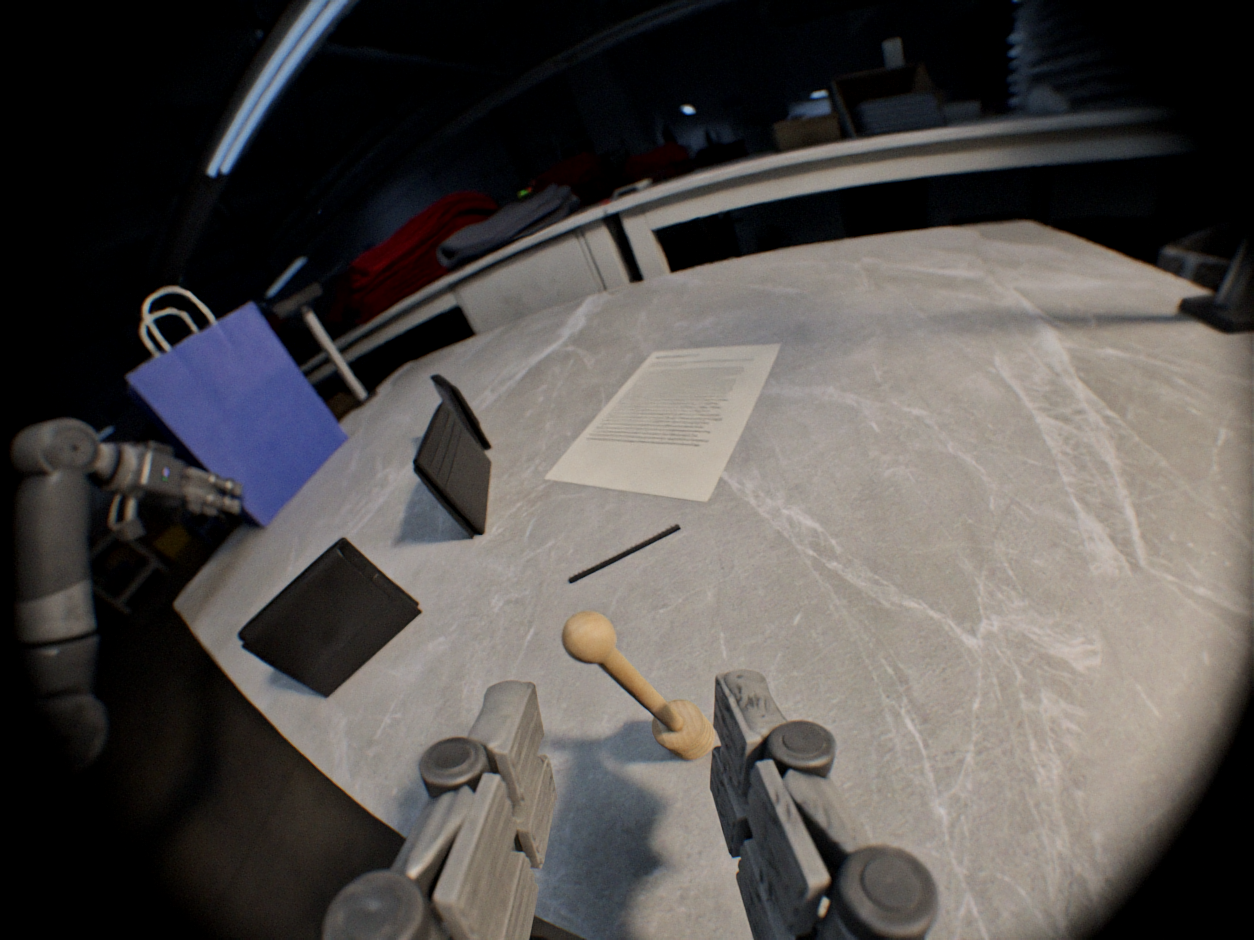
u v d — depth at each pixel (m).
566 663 0.198
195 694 1.365
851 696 0.139
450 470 0.293
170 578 3.069
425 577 0.291
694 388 0.363
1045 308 0.274
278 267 7.748
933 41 7.428
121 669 1.904
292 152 5.139
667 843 0.118
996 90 7.562
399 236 1.161
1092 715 0.089
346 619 0.219
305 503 0.538
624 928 0.097
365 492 0.464
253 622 0.185
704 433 0.307
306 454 0.624
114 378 4.579
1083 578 0.124
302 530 0.461
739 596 0.196
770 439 0.277
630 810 0.132
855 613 0.165
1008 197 3.010
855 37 8.079
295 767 0.926
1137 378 0.178
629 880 0.110
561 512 0.295
